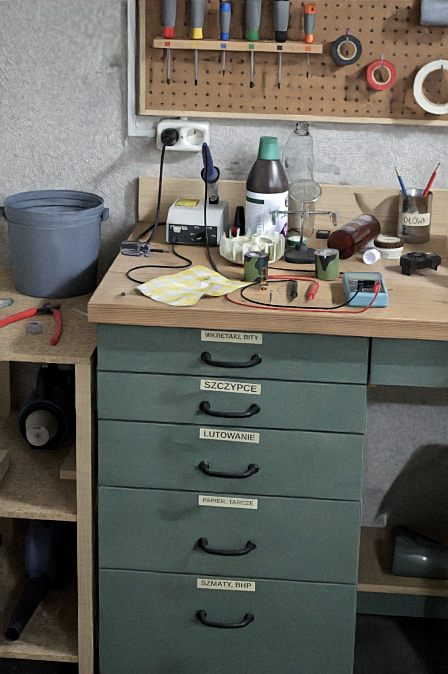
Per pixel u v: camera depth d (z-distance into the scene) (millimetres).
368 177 3407
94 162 3459
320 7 3278
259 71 3333
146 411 2964
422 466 3608
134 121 3407
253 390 2928
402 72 3303
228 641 3102
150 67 3354
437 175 3390
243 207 3432
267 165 3199
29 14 3370
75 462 3270
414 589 3367
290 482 2980
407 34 3277
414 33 3275
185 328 2903
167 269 3100
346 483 2969
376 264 3166
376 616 3603
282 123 3389
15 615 3226
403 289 2999
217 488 2999
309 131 3388
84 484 3047
